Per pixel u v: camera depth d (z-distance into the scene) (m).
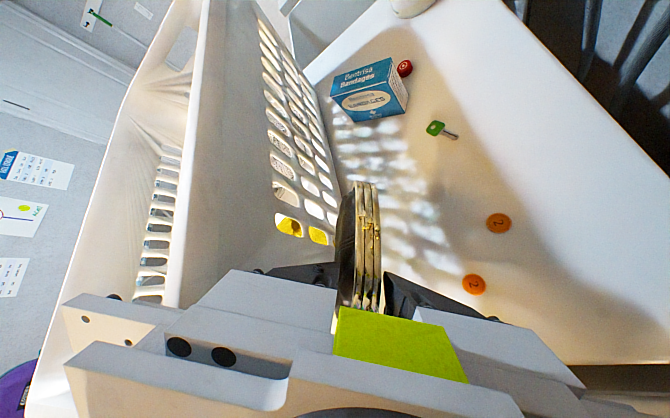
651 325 0.178
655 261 0.184
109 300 0.073
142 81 0.490
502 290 0.237
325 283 0.091
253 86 0.255
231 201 0.160
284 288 0.078
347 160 0.414
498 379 0.056
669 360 0.170
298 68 0.458
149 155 0.499
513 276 0.235
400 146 0.354
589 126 0.228
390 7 0.446
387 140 0.372
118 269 0.383
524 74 0.275
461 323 0.075
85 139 1.700
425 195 0.311
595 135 0.224
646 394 0.183
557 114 0.246
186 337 0.054
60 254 1.389
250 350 0.053
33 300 1.248
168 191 0.495
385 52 0.424
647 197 0.195
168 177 0.508
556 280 0.215
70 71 1.784
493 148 0.275
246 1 0.334
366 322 0.054
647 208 0.193
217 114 0.158
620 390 0.193
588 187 0.218
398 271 0.308
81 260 0.357
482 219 0.264
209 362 0.056
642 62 0.260
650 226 0.190
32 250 1.309
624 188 0.204
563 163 0.233
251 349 0.053
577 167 0.226
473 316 0.085
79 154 1.639
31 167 1.425
